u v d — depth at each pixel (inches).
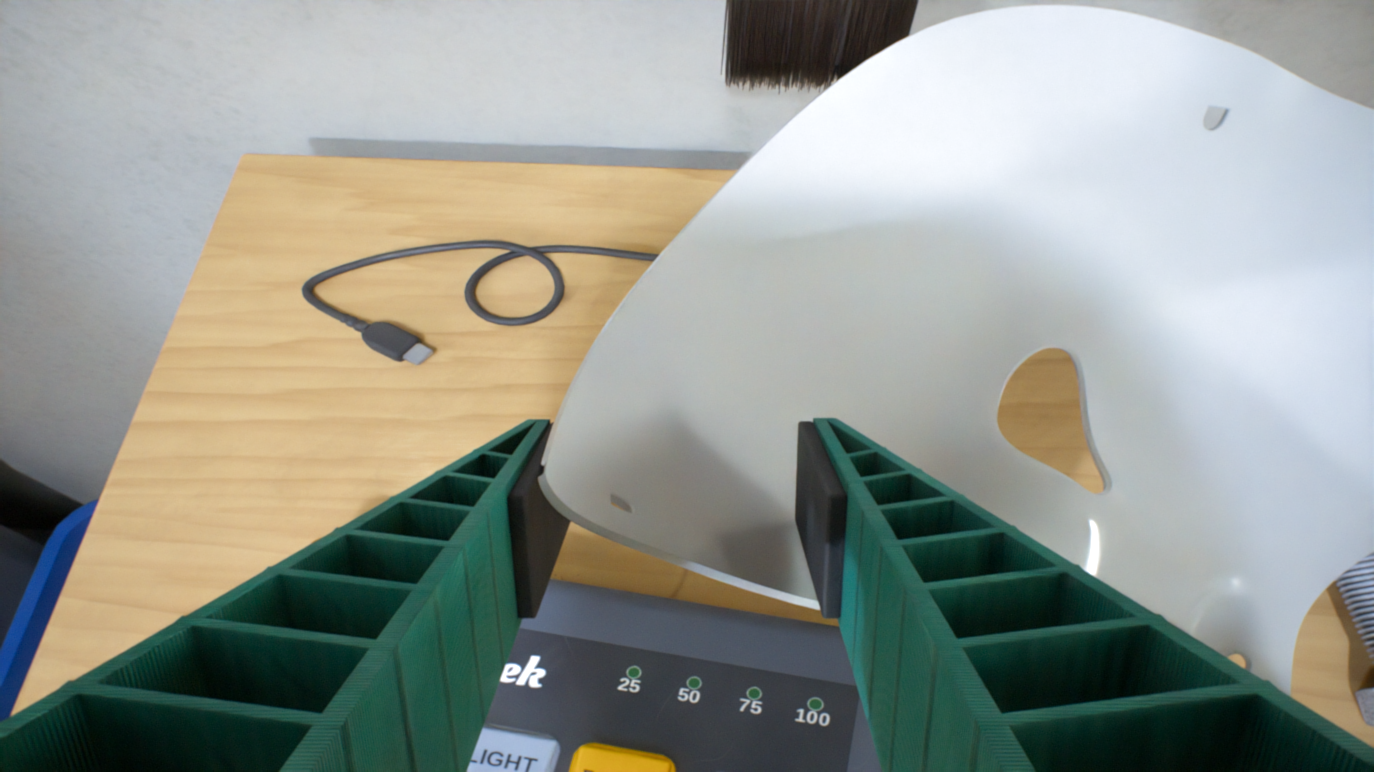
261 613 2.94
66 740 2.26
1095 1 11.56
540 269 13.14
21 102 14.57
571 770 8.66
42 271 19.78
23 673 30.38
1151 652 2.60
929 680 2.56
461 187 13.88
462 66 13.27
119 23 12.86
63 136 15.33
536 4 12.11
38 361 24.49
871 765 8.66
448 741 3.03
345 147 15.18
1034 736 2.13
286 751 2.18
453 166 14.08
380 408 12.11
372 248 13.36
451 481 4.09
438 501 4.05
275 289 13.04
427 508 3.69
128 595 10.97
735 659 9.14
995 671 2.53
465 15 12.36
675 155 14.89
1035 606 2.98
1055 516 5.83
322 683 2.60
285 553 11.18
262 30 12.83
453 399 12.16
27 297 20.98
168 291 20.32
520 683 9.05
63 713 2.25
